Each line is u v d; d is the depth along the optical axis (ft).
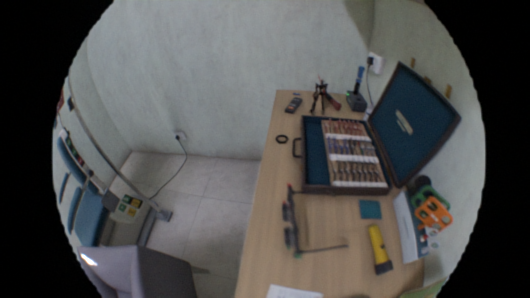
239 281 1.014
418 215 0.897
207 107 3.844
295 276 1.026
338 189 1.390
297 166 1.764
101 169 4.136
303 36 2.386
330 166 1.613
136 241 3.125
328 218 1.336
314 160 1.765
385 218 1.247
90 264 0.826
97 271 0.859
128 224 2.959
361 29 2.030
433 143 0.904
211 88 3.427
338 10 1.881
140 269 1.078
